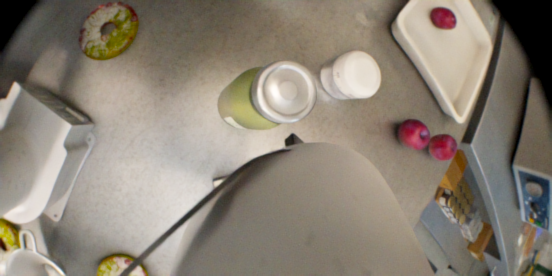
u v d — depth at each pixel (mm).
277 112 173
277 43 308
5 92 186
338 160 58
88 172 285
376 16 331
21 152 169
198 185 330
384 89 367
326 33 320
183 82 292
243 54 302
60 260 297
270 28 300
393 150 399
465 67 405
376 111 372
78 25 226
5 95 190
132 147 295
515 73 489
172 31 269
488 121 471
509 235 669
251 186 58
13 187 155
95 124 273
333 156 59
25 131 184
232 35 291
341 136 366
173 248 342
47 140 197
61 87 244
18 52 166
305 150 63
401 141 375
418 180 432
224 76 304
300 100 175
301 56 321
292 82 170
